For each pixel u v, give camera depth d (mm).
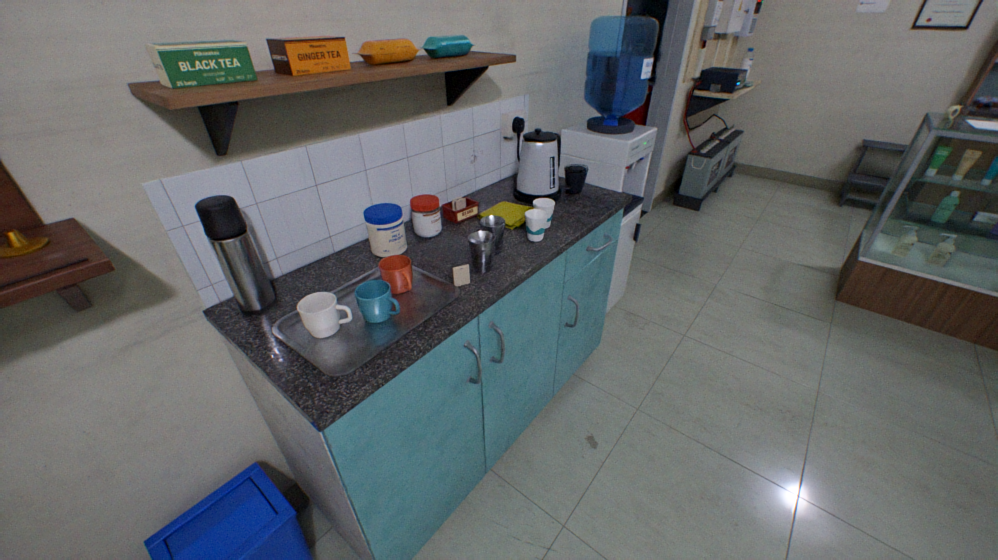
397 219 1093
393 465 941
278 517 1010
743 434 1639
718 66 3511
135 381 889
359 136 1092
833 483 1472
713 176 3491
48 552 872
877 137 3481
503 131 1543
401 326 884
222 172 871
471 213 1339
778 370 1931
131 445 927
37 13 617
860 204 3580
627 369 1930
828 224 3243
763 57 3723
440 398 1000
